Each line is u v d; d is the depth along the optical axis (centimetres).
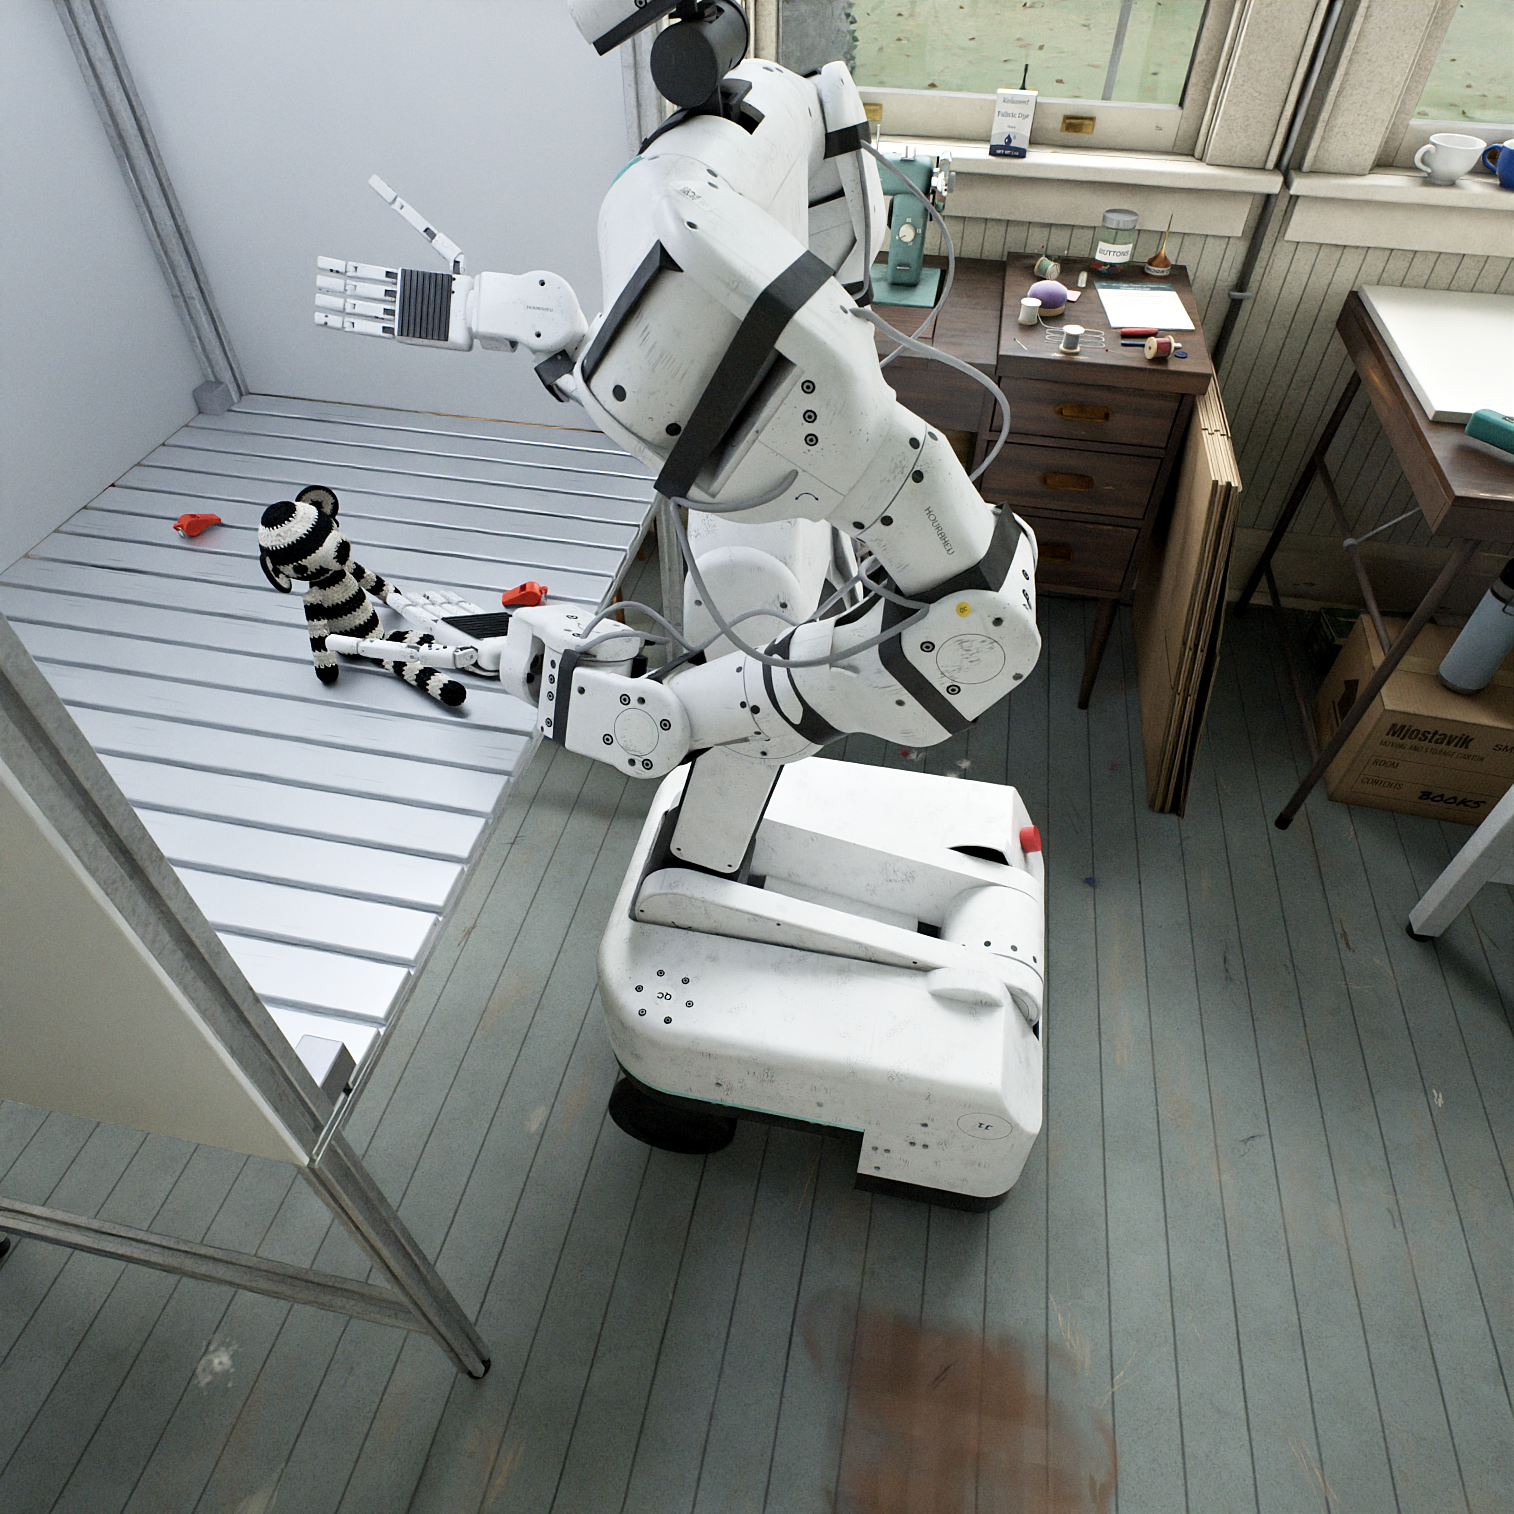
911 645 68.5
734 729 81.1
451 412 157.6
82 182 131.2
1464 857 164.2
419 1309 109.7
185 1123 74.7
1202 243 195.4
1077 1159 150.2
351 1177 87.2
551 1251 140.7
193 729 108.8
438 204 135.2
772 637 93.6
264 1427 126.0
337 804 101.5
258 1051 69.5
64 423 133.9
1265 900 183.4
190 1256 120.3
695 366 59.3
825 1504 121.0
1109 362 164.4
